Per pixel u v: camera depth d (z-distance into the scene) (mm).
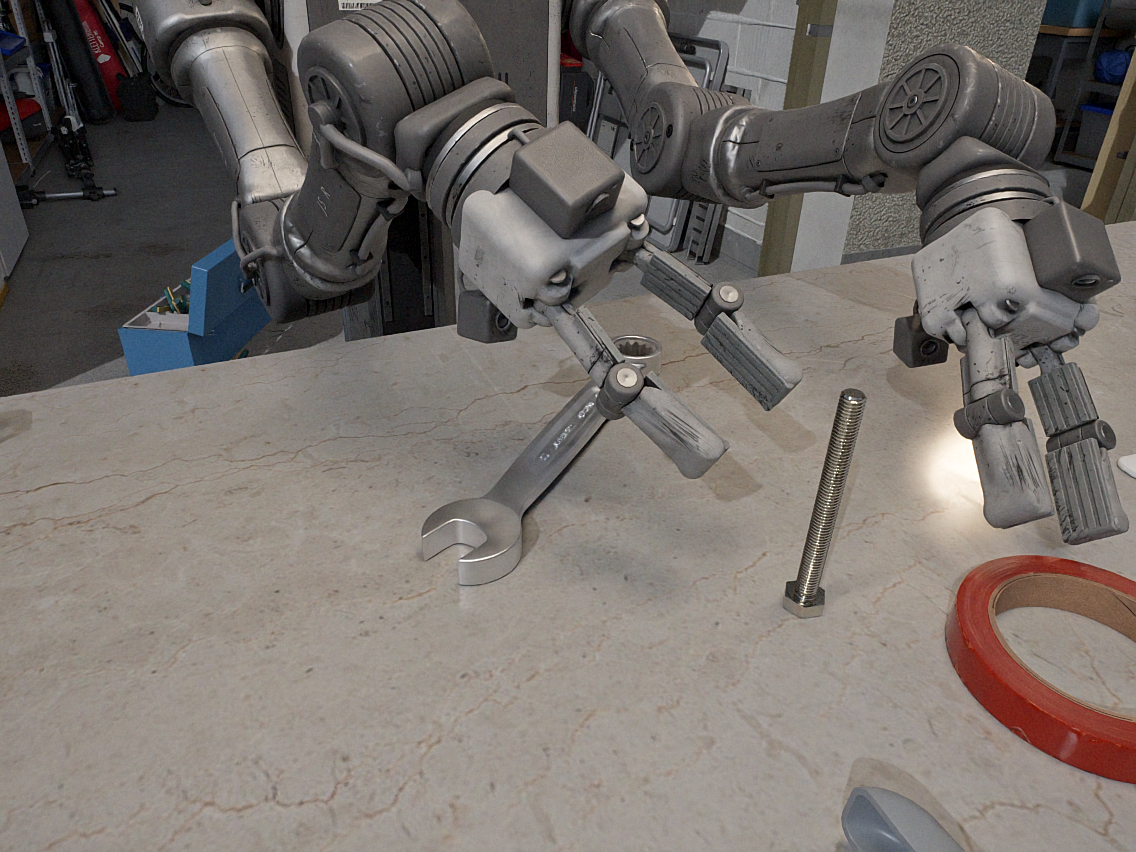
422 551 373
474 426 473
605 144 3569
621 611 342
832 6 2064
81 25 4805
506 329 406
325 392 504
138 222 3281
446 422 476
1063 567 348
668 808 262
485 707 296
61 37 4757
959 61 398
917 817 228
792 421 490
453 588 352
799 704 301
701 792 268
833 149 491
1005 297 351
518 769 274
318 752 277
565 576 361
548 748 281
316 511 397
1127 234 882
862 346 591
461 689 303
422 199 368
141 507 395
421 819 256
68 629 322
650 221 3190
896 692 308
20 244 2876
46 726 281
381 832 252
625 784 270
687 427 311
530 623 335
